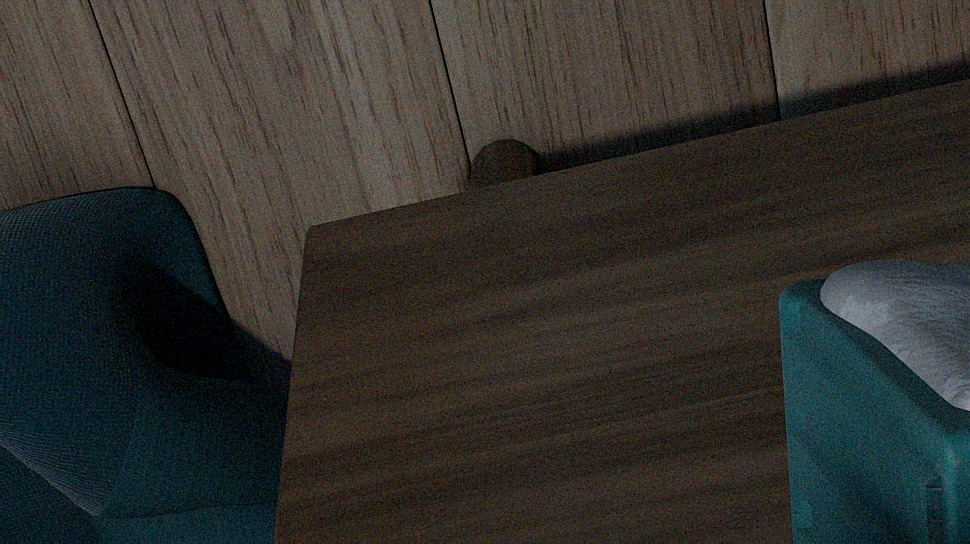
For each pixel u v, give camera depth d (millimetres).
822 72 690
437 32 676
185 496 659
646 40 680
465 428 454
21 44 668
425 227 541
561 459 435
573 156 704
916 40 685
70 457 637
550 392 458
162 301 719
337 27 671
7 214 672
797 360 93
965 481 73
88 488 646
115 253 675
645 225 514
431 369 478
